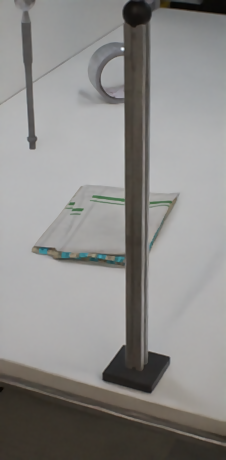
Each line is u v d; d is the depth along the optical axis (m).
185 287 1.177
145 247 0.941
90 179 1.462
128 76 0.844
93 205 1.353
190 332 1.089
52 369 1.030
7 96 1.785
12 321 1.115
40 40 1.864
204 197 1.400
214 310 1.130
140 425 1.017
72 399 1.049
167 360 1.024
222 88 1.823
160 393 0.990
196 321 1.109
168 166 1.500
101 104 1.753
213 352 1.053
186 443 1.441
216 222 1.329
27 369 1.039
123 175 1.473
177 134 1.618
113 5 2.168
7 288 1.182
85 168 1.498
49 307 1.141
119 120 1.679
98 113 1.712
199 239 1.286
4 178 1.471
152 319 1.115
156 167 1.498
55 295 1.165
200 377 1.013
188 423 0.971
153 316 1.121
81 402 1.044
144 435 1.787
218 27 2.206
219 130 1.632
